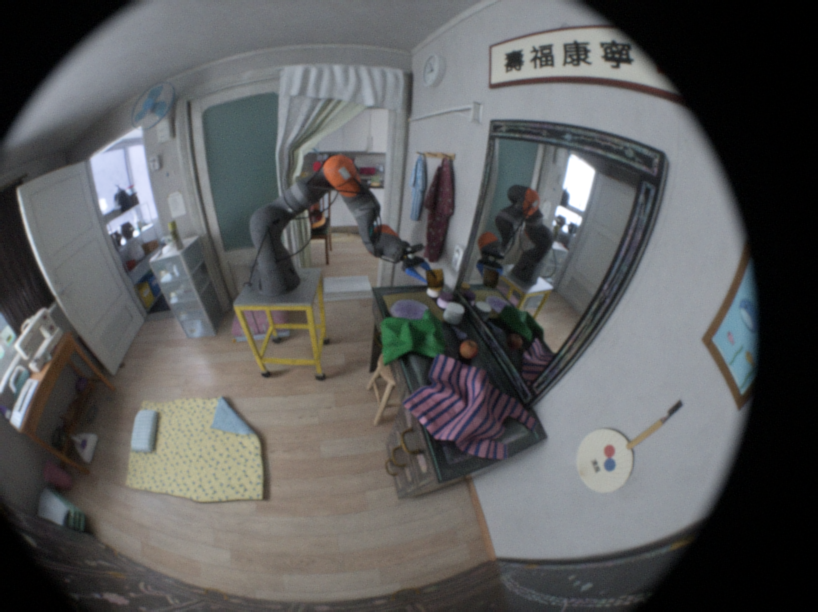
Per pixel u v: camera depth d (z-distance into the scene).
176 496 0.823
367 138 2.798
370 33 0.549
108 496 0.616
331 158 0.739
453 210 1.013
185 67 0.496
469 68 0.468
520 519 0.557
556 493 0.432
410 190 1.479
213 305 1.822
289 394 1.452
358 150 2.949
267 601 0.431
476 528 0.792
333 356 1.711
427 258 1.304
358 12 0.333
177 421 1.186
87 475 0.633
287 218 0.977
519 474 0.639
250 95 0.905
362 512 0.919
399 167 1.444
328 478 1.058
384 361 0.811
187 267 1.377
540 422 0.582
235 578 0.548
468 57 0.425
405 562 0.699
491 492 0.791
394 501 0.962
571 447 0.429
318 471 1.085
